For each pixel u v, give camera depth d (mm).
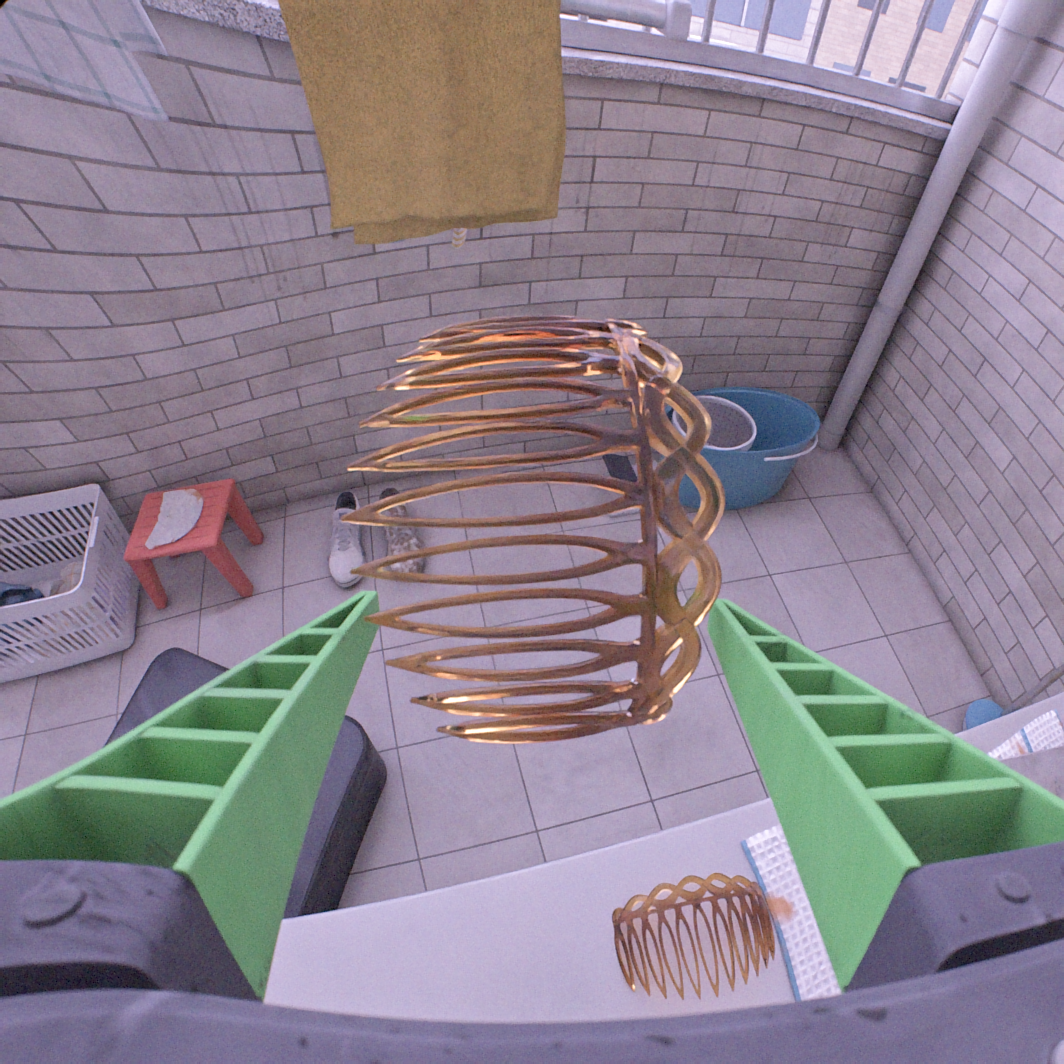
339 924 377
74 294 874
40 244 813
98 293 884
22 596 1172
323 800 1056
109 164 765
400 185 615
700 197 1194
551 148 637
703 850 452
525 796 1309
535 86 561
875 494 1954
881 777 99
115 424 1091
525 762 1345
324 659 103
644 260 1317
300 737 91
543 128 611
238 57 720
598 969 399
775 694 111
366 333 1224
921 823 86
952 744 98
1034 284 1144
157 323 963
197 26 691
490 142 606
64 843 61
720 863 449
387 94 519
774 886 445
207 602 1367
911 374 1644
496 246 1159
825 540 1815
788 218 1299
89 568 1072
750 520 1797
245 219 881
